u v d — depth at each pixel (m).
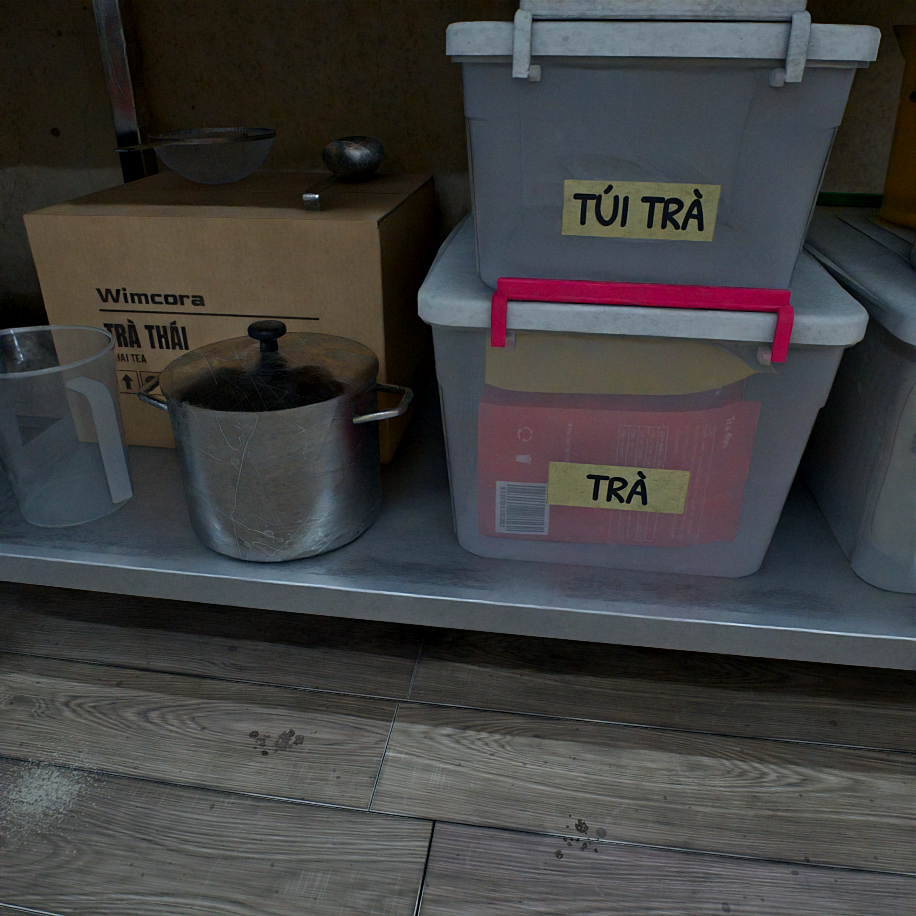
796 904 0.592
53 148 1.159
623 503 0.664
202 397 0.654
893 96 0.963
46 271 0.834
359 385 0.684
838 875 0.613
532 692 0.798
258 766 0.714
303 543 0.709
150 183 0.988
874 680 0.809
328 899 0.599
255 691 0.799
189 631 0.882
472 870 0.621
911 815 0.661
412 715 0.771
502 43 0.497
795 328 0.552
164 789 0.689
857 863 0.622
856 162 1.006
